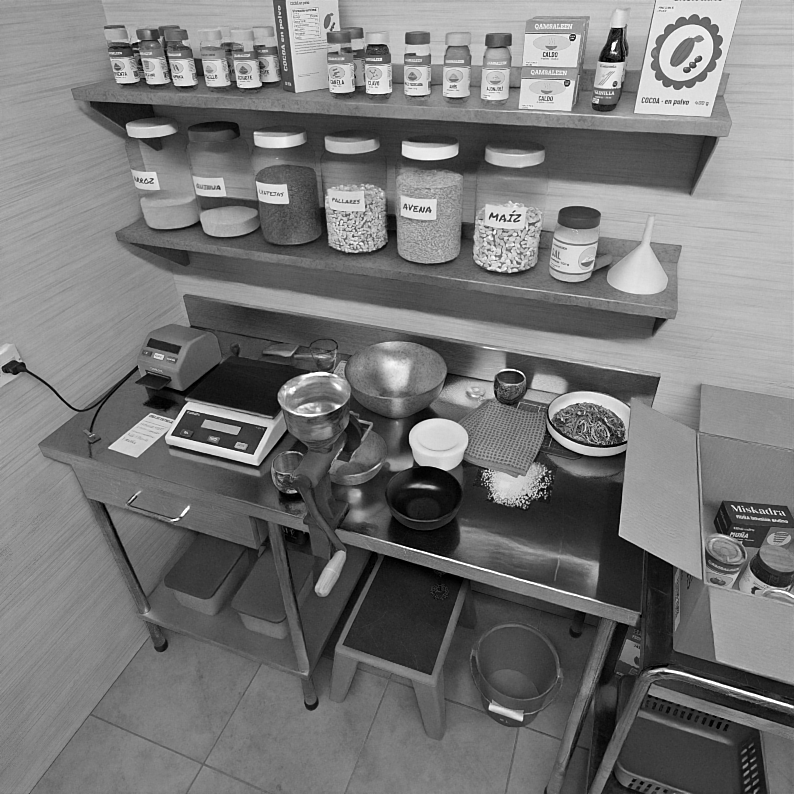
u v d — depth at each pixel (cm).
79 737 171.9
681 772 145.7
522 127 119.1
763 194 111.0
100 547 168.2
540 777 161.0
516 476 125.0
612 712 157.7
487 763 164.1
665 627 111.4
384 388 150.9
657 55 88.7
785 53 98.6
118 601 179.8
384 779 161.5
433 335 154.1
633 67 107.0
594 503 119.3
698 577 95.9
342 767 164.0
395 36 117.9
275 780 161.8
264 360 161.1
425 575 184.4
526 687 180.3
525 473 125.1
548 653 170.6
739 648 85.1
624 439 133.2
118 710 177.9
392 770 163.2
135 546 182.2
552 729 170.9
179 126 146.2
